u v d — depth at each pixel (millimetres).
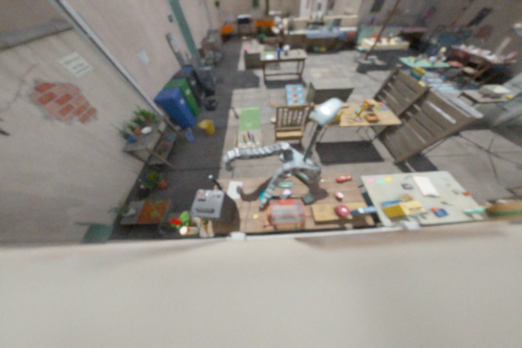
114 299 83
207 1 5659
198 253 343
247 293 84
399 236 349
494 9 3640
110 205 1762
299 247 390
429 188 1400
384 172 2352
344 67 4926
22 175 1079
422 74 2718
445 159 2442
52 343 69
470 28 4056
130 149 1940
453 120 1744
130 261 104
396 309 76
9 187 1013
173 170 2602
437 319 69
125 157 2008
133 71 2180
